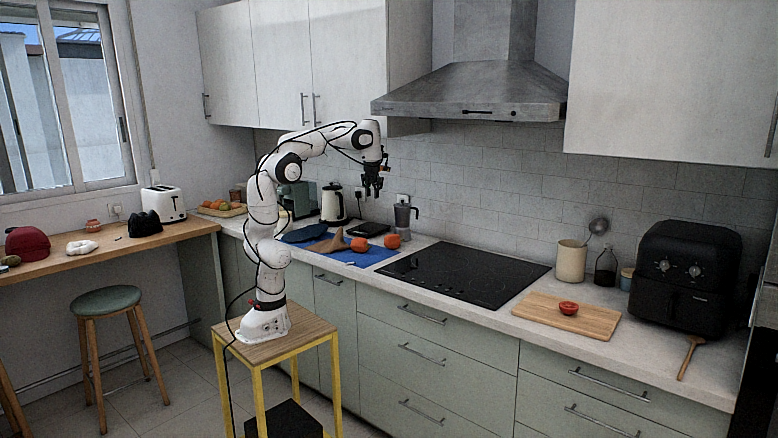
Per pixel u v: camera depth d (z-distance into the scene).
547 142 1.966
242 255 2.713
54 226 2.541
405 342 1.971
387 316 2.010
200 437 2.315
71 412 2.508
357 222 2.755
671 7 1.309
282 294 1.853
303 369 2.549
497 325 1.595
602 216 1.884
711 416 1.252
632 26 1.381
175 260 3.096
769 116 1.222
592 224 1.901
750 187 1.549
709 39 1.269
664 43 1.339
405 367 2.006
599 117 1.497
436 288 1.831
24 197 2.428
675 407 1.308
